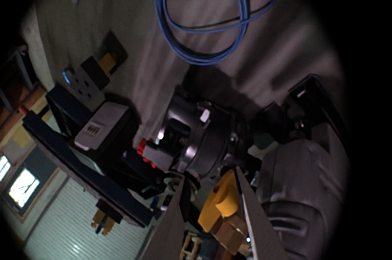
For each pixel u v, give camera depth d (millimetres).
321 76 128
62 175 4514
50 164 4468
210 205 150
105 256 4260
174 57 196
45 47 328
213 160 170
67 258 3885
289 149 117
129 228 4729
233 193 150
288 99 160
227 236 148
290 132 147
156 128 323
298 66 135
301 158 106
